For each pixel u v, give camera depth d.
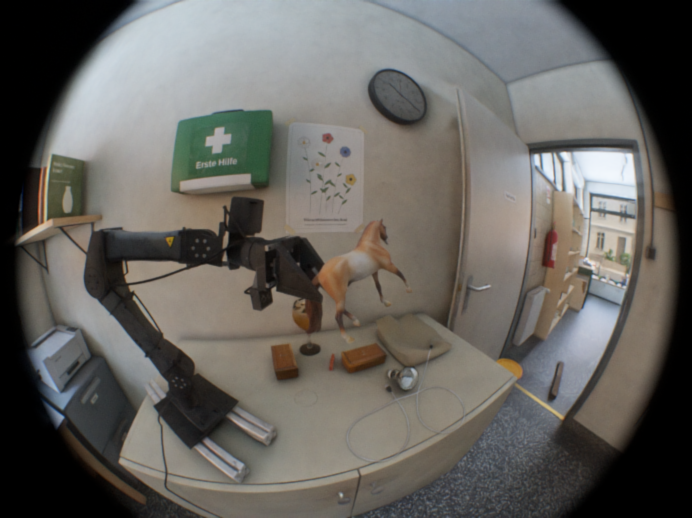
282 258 0.283
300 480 0.231
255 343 0.693
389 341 0.711
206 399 0.336
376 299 0.875
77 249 0.315
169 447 0.195
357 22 0.518
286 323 0.764
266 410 0.403
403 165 0.778
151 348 0.236
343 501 0.234
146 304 0.537
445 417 0.374
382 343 0.737
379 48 0.597
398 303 0.922
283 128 0.596
